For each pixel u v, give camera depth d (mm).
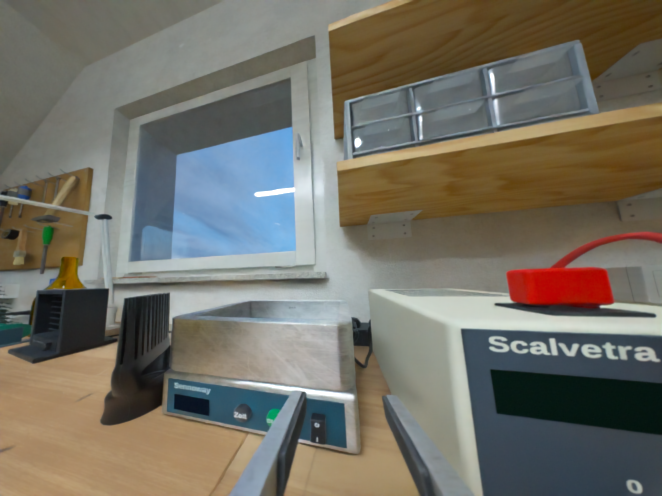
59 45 633
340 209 282
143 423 134
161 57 587
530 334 56
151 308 158
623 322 55
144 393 143
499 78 214
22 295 641
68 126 682
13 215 687
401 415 53
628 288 244
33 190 670
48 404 158
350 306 357
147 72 597
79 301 281
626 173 199
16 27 570
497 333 58
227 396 125
